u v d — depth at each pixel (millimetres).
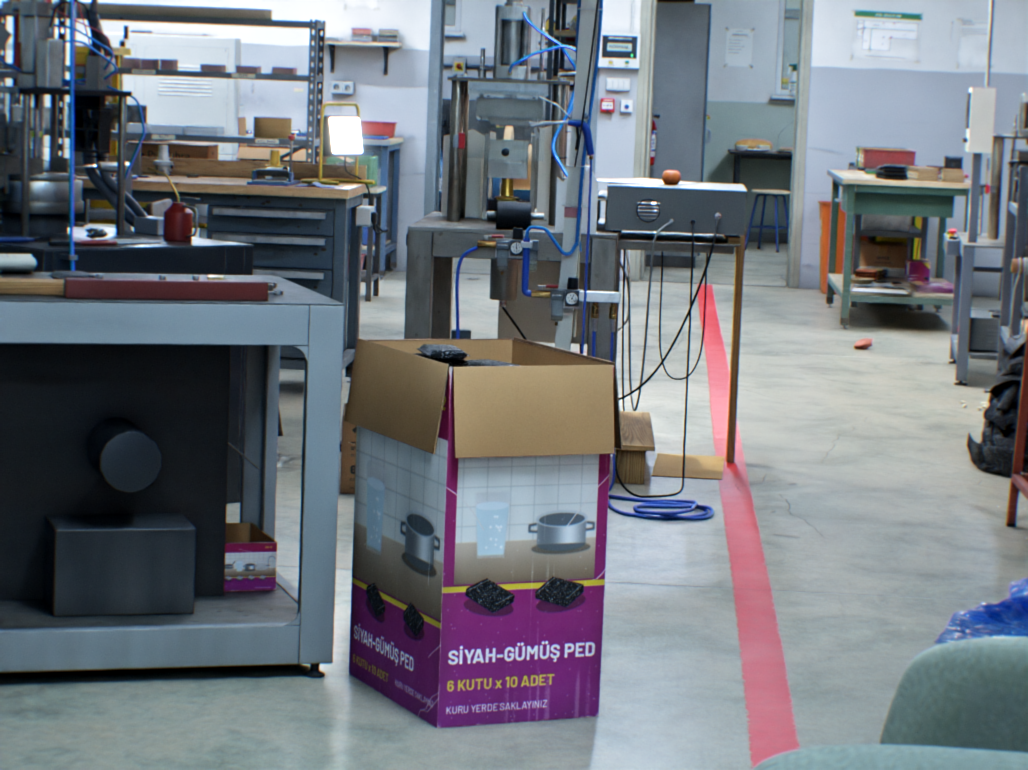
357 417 5567
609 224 8446
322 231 10345
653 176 18180
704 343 13094
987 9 16542
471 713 5295
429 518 5288
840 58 16631
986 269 12550
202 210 12582
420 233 8370
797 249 16778
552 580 5333
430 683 5296
